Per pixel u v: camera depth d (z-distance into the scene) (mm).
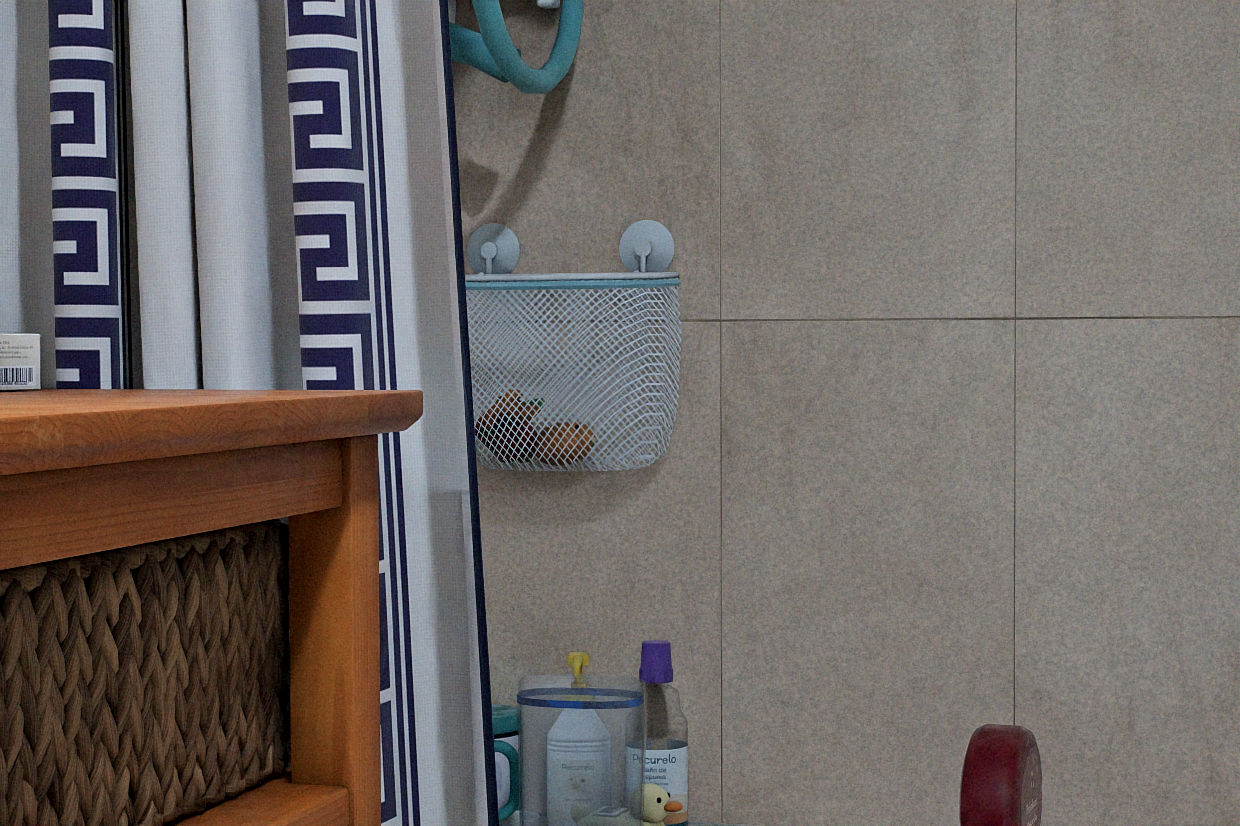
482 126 2263
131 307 1385
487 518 2278
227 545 1146
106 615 1018
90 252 1339
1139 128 2074
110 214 1348
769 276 2182
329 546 1191
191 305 1332
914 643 2154
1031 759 1966
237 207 1309
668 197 2209
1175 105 2064
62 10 1333
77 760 997
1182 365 2071
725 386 2199
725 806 2215
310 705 1198
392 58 1340
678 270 2209
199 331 1347
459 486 1345
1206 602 2072
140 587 1052
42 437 841
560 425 2219
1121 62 2076
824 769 2184
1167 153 2067
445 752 1355
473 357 2276
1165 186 2069
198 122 1312
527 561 2267
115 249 1355
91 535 926
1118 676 2098
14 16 1404
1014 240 2112
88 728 1004
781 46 2170
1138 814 2098
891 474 2154
